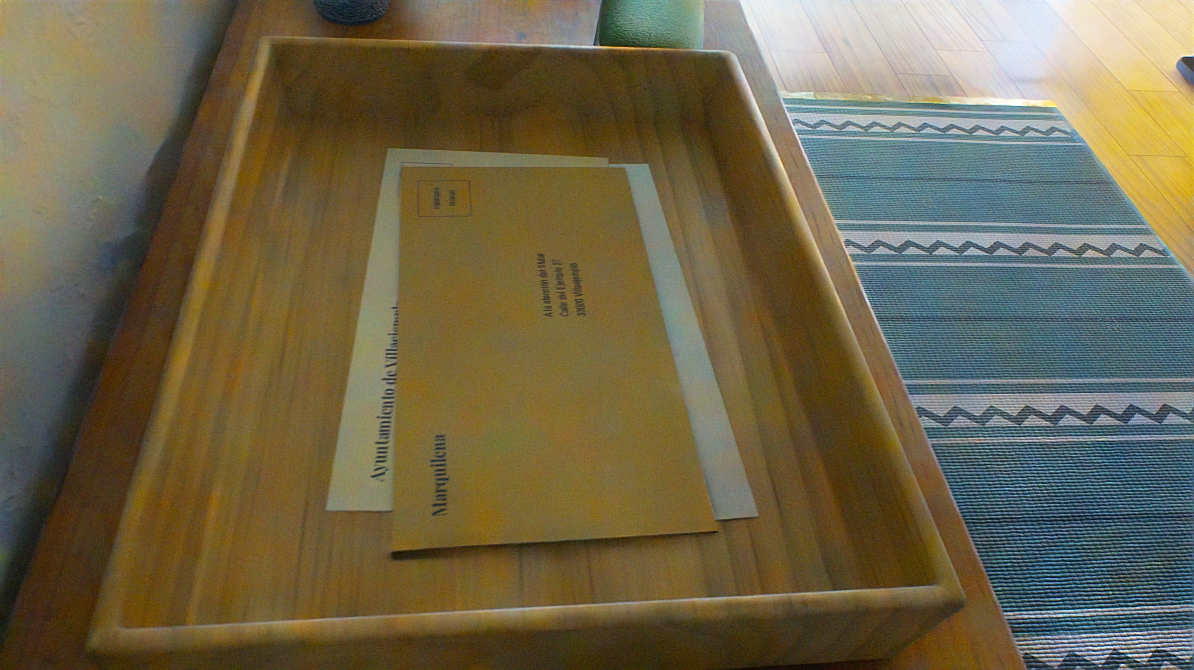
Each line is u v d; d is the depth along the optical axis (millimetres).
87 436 356
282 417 361
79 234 397
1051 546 1364
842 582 333
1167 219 1996
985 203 1965
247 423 357
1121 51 2546
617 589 323
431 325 399
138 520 281
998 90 2326
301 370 379
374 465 347
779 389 396
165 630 258
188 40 550
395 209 453
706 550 337
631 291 426
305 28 587
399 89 506
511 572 323
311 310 403
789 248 417
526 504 340
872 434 337
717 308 428
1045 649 1246
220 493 334
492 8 629
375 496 337
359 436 356
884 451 330
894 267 1786
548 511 338
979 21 2594
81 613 307
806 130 2101
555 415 370
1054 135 2188
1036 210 1965
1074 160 2118
